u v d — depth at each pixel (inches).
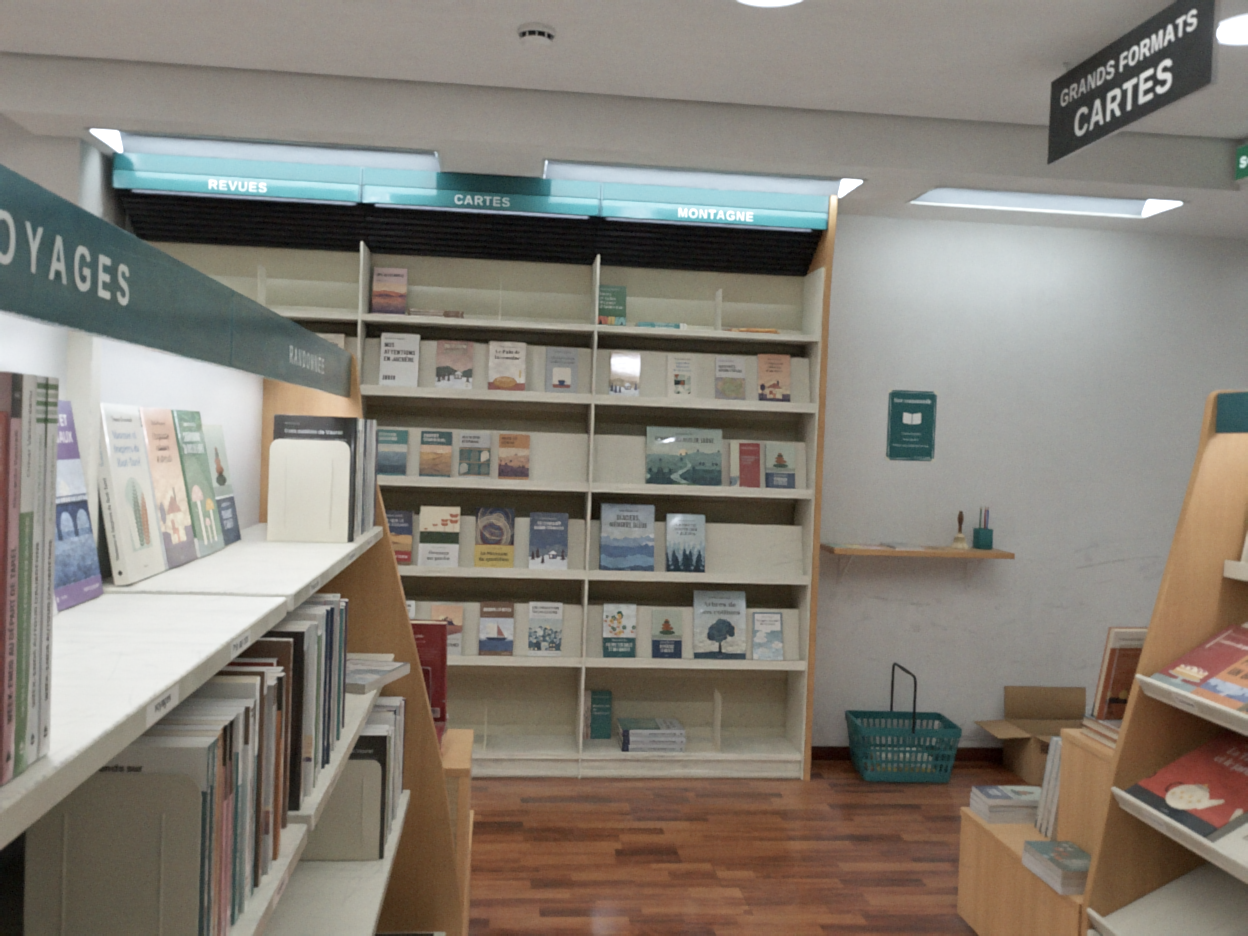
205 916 34.92
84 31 131.48
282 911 65.49
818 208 170.66
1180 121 150.45
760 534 177.76
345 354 83.88
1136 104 114.47
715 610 176.48
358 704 71.44
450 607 171.62
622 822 152.26
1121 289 189.78
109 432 50.83
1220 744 95.04
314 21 125.49
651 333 170.39
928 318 186.30
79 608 44.15
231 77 143.33
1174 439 191.61
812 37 124.70
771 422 183.23
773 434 183.32
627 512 174.20
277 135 147.86
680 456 173.98
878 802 165.05
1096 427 190.03
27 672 23.38
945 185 161.72
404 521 170.53
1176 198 164.41
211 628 40.87
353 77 144.96
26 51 139.41
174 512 58.62
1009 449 188.48
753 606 183.81
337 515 73.49
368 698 73.14
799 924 121.80
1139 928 93.60
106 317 33.83
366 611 88.00
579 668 177.13
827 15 118.20
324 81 144.58
